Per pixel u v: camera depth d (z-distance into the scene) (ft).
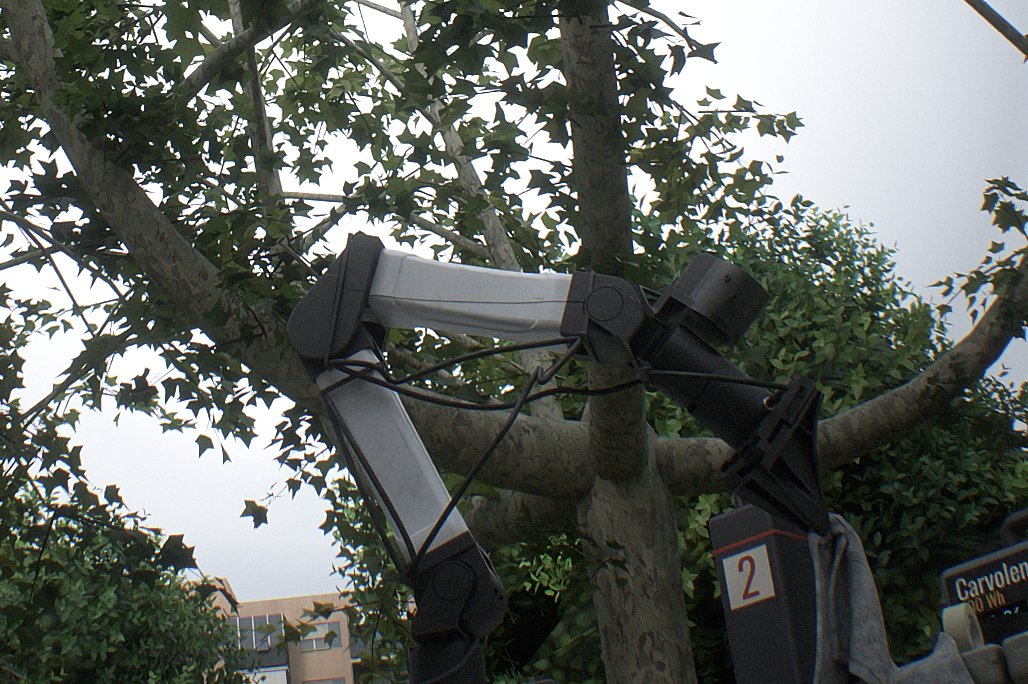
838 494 72.495
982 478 70.865
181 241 26.600
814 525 5.110
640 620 25.396
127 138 26.394
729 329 5.276
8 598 98.805
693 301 5.327
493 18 21.908
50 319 46.936
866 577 4.948
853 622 4.882
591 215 23.272
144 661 93.914
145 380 24.791
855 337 79.417
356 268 5.639
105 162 26.444
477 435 26.516
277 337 26.148
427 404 26.525
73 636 91.904
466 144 42.205
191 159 26.729
